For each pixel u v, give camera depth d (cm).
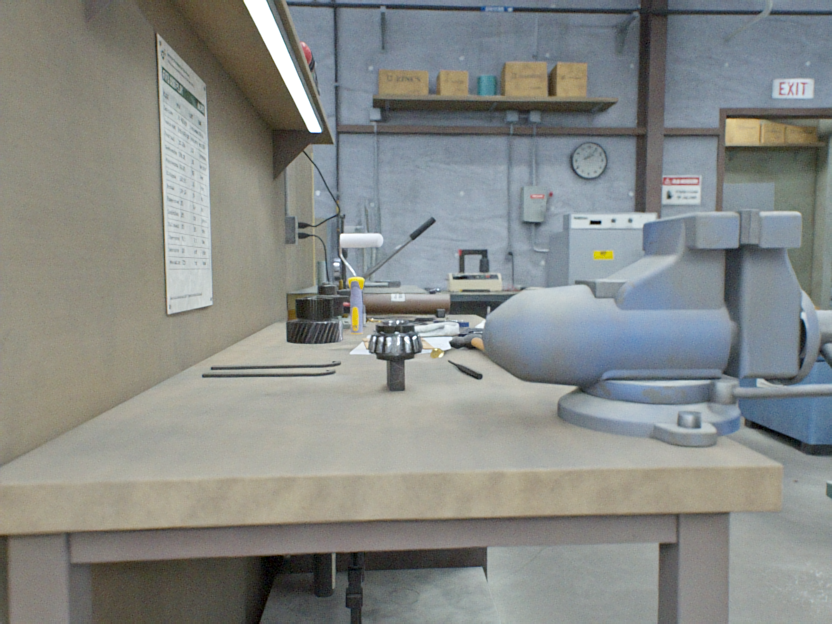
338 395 92.6
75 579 61.3
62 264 71.8
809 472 352.1
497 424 75.3
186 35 119.2
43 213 68.0
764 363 74.5
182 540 60.6
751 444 406.2
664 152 584.1
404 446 66.1
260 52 137.5
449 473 58.4
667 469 59.7
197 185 123.5
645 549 255.3
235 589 166.3
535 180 577.5
